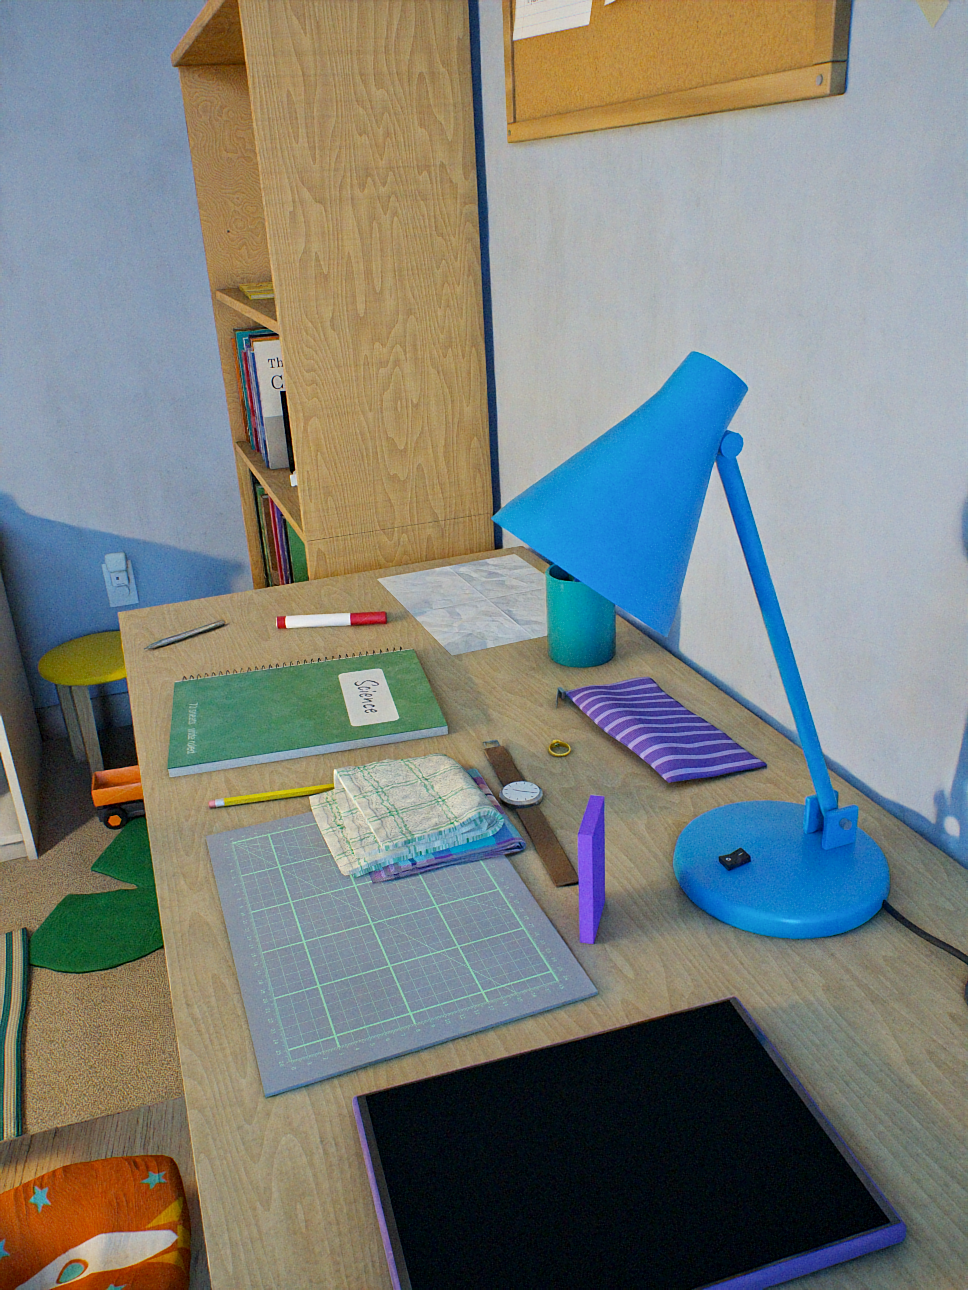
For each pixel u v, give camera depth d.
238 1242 0.547
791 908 0.744
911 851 0.829
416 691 1.115
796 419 0.928
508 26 1.300
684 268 1.054
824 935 0.740
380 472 1.590
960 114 0.703
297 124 1.384
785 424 0.944
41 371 2.414
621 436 0.624
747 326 0.972
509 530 0.616
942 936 0.736
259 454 2.143
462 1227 0.534
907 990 0.690
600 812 0.741
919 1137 0.585
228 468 2.638
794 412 0.929
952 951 0.707
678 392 0.625
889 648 0.867
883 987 0.694
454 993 0.704
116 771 2.350
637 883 0.809
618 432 0.629
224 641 1.294
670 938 0.749
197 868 0.856
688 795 0.920
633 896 0.795
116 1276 0.782
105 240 2.365
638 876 0.817
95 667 2.396
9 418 2.425
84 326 2.412
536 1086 0.615
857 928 0.749
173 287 2.448
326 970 0.731
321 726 1.052
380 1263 0.532
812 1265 0.511
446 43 1.412
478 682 1.151
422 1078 0.627
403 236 1.481
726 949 0.735
